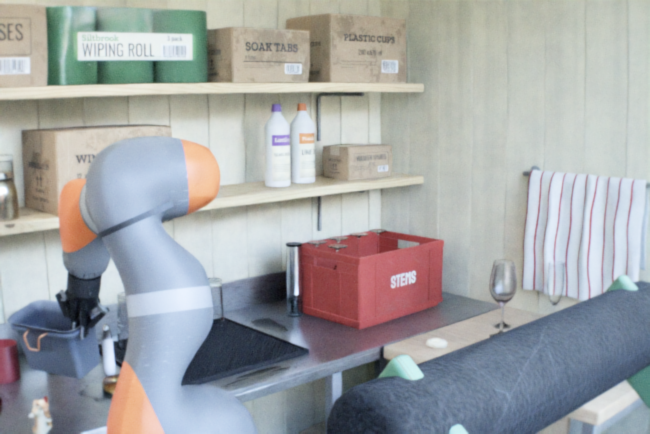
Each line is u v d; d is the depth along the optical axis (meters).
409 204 2.857
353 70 2.453
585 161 2.277
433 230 2.781
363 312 2.317
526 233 2.364
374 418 0.164
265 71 2.233
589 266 2.195
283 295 2.682
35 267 2.089
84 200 1.349
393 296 2.405
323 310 2.425
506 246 2.540
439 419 0.166
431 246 2.505
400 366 0.176
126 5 2.186
